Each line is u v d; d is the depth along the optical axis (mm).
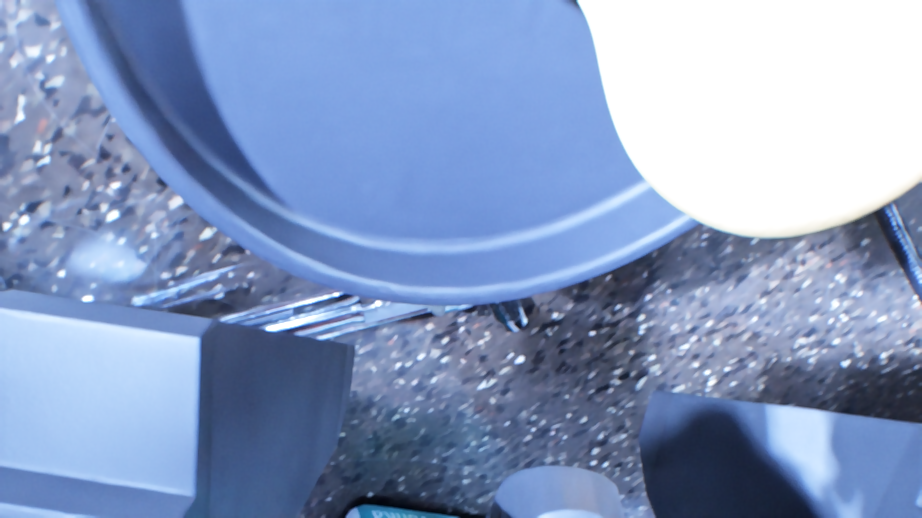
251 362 109
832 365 295
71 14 107
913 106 68
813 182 72
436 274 153
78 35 108
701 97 70
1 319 91
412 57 132
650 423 163
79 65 173
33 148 182
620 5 76
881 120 68
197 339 90
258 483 122
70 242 199
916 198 251
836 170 71
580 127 147
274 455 126
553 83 141
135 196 195
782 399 301
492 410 271
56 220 194
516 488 76
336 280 143
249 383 110
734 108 69
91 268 205
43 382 94
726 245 246
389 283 147
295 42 127
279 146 137
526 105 142
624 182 157
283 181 142
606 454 299
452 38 132
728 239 245
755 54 66
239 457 112
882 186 73
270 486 128
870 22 64
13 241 196
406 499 291
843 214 76
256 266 215
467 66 135
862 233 255
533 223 159
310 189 144
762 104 68
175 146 126
